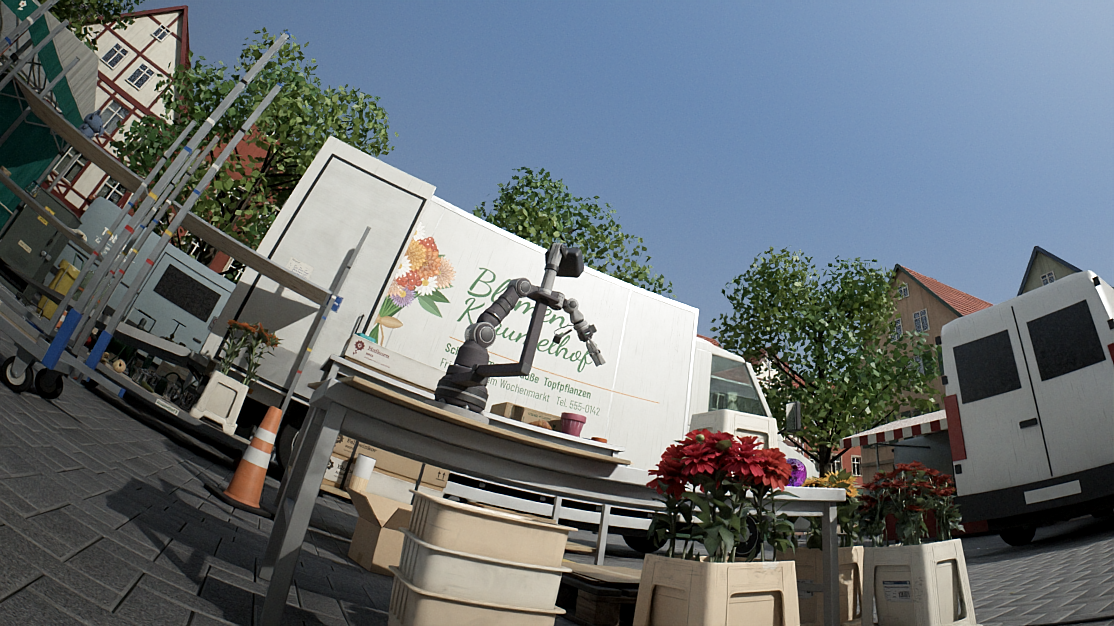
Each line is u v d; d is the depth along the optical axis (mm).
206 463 1498
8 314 665
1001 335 4648
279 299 2828
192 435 2167
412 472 1732
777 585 712
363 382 700
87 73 3673
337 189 3657
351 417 722
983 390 4389
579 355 4393
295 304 2886
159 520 526
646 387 4615
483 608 463
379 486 1590
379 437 734
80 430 703
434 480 1773
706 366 5312
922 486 1243
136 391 1486
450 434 807
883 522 1228
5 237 2451
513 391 3762
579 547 1861
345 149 3917
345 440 1625
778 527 842
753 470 844
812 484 1430
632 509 3659
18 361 587
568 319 4563
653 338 5044
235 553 619
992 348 4623
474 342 1129
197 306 6118
